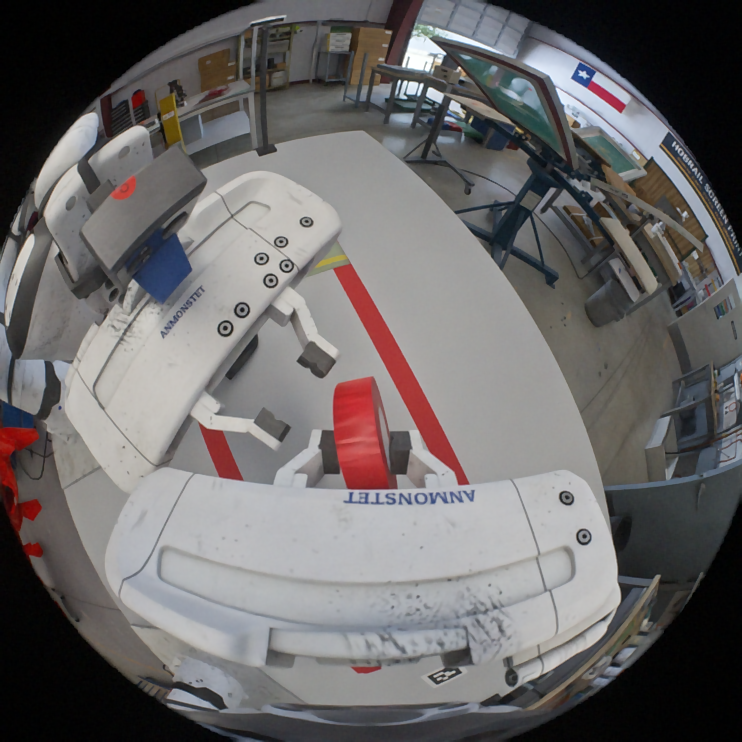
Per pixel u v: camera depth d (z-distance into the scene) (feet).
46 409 0.658
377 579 0.212
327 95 8.213
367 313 1.579
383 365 1.505
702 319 4.532
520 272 5.618
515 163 7.930
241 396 1.347
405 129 7.285
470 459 1.425
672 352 6.910
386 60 8.246
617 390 5.247
